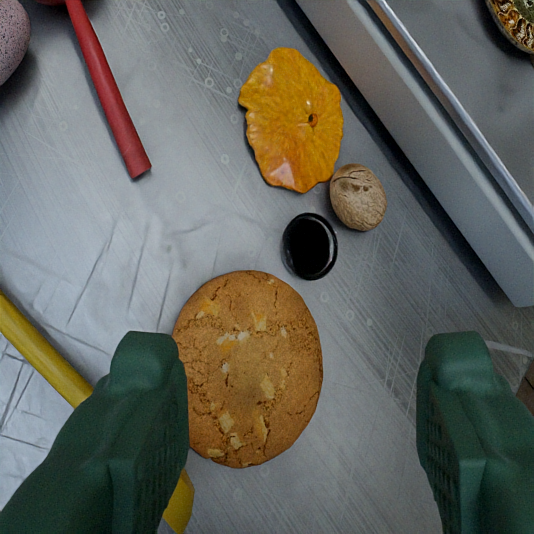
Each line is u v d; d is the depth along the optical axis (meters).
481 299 0.299
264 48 0.327
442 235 0.311
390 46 0.286
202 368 0.209
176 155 0.274
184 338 0.216
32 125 0.248
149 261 0.242
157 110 0.282
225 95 0.302
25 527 0.059
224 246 0.261
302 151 0.296
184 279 0.244
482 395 0.090
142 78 0.287
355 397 0.245
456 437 0.076
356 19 0.293
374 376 0.254
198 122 0.288
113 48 0.288
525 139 0.272
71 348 0.207
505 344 0.289
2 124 0.241
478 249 0.293
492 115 0.270
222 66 0.310
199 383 0.205
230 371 0.214
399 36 0.277
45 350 0.188
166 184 0.264
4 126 0.241
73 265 0.225
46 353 0.187
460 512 0.068
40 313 0.208
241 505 0.201
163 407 0.088
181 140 0.279
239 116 0.299
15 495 0.064
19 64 0.260
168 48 0.302
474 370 0.093
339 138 0.312
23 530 0.059
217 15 0.325
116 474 0.068
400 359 0.263
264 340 0.225
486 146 0.260
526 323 0.301
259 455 0.202
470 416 0.081
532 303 0.273
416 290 0.287
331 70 0.339
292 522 0.205
